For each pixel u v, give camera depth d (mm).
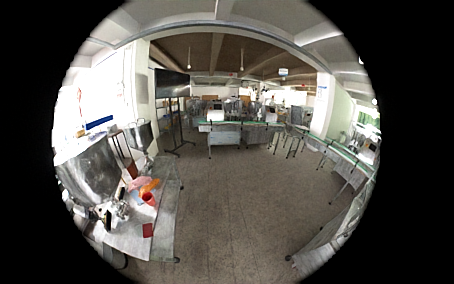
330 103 1883
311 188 1328
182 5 662
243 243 757
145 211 536
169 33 1219
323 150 1313
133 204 554
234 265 498
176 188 1370
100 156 254
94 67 911
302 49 1157
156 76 1561
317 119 2454
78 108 1181
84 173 152
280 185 1595
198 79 9094
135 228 375
